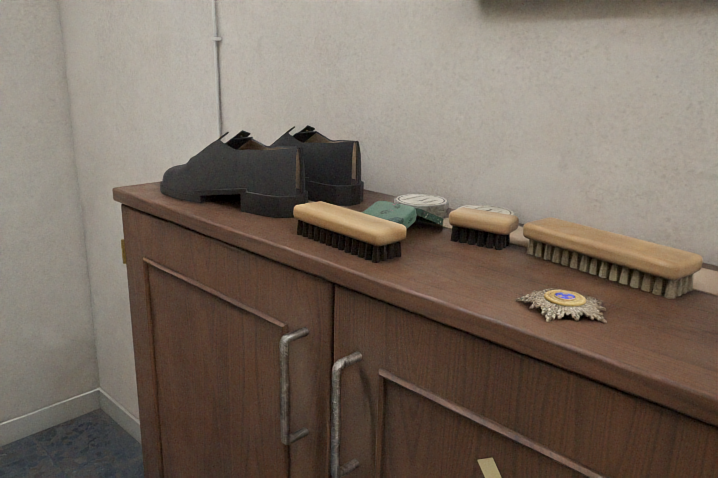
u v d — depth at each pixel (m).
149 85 1.438
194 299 0.870
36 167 1.747
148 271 0.955
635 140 0.699
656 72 0.671
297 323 0.711
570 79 0.738
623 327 0.499
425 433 0.599
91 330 1.967
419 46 0.882
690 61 0.646
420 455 0.610
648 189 0.699
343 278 0.630
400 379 0.604
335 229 0.677
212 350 0.862
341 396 0.680
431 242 0.719
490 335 0.514
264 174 0.807
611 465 0.468
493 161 0.832
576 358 0.463
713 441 0.413
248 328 0.786
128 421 1.888
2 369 1.799
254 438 0.826
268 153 0.801
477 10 0.807
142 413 1.074
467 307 0.532
